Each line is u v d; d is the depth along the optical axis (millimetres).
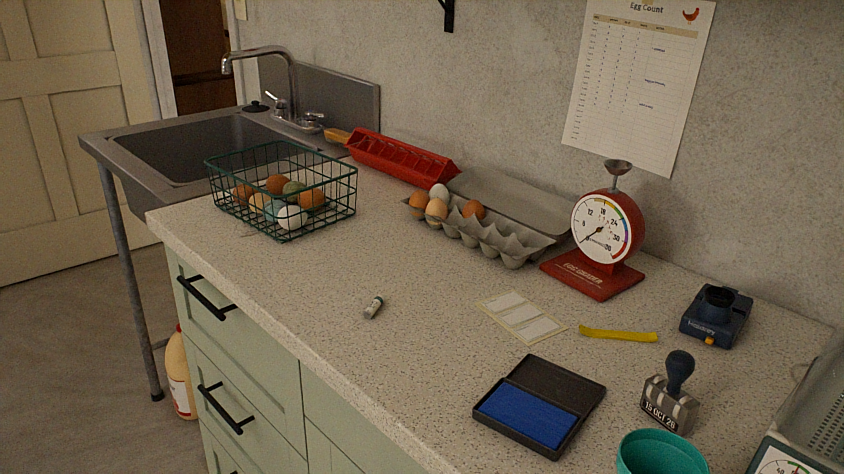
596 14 1026
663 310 927
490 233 1073
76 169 2602
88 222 2701
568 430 684
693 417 687
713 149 953
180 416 1923
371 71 1511
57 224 2620
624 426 709
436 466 671
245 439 1260
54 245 2644
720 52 902
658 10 949
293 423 1013
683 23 927
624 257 957
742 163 927
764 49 858
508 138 1252
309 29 1650
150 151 1656
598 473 648
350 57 1556
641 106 1017
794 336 876
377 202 1255
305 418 969
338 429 890
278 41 1783
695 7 907
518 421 693
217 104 3184
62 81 2435
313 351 819
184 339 1339
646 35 975
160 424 1908
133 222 2833
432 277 996
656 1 947
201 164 1768
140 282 2639
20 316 2396
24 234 2550
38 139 2455
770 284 951
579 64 1079
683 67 947
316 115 1608
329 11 1562
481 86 1263
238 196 1121
